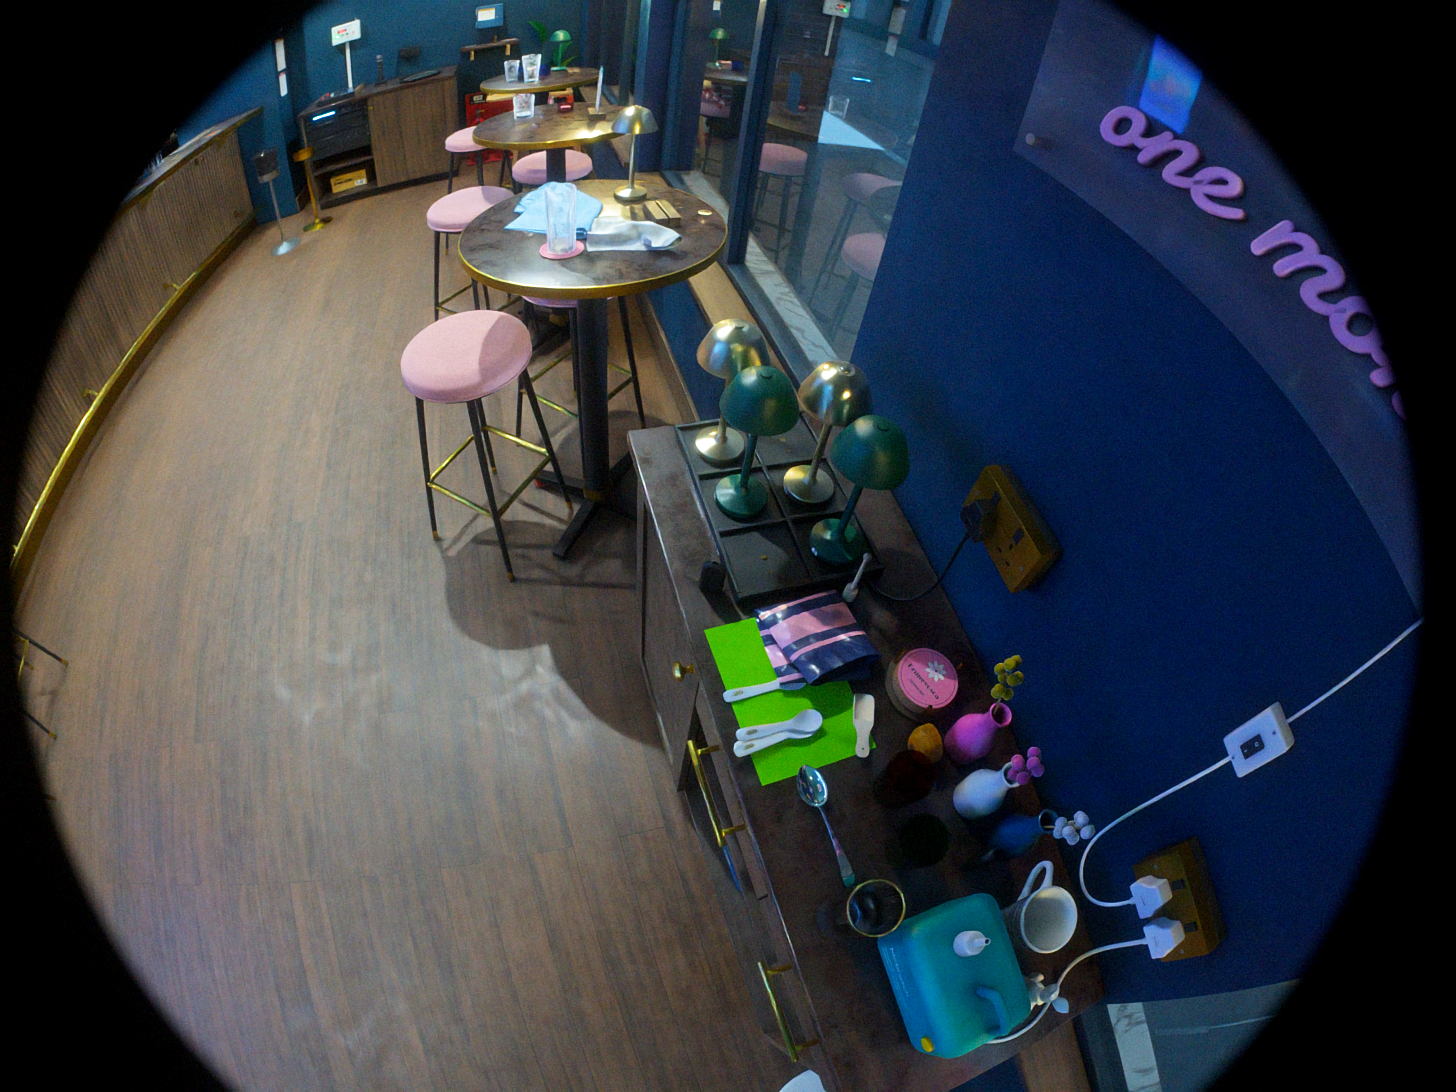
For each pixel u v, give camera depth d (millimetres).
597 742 1714
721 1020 1328
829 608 933
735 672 883
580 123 1763
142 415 2231
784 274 1612
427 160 3526
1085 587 686
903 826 718
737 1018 1334
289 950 1225
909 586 994
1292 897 365
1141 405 541
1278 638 412
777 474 1073
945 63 611
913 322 914
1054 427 684
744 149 1567
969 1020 534
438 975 1292
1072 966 650
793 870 741
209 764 1461
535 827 1561
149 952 1052
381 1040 1148
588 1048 1246
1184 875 493
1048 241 593
